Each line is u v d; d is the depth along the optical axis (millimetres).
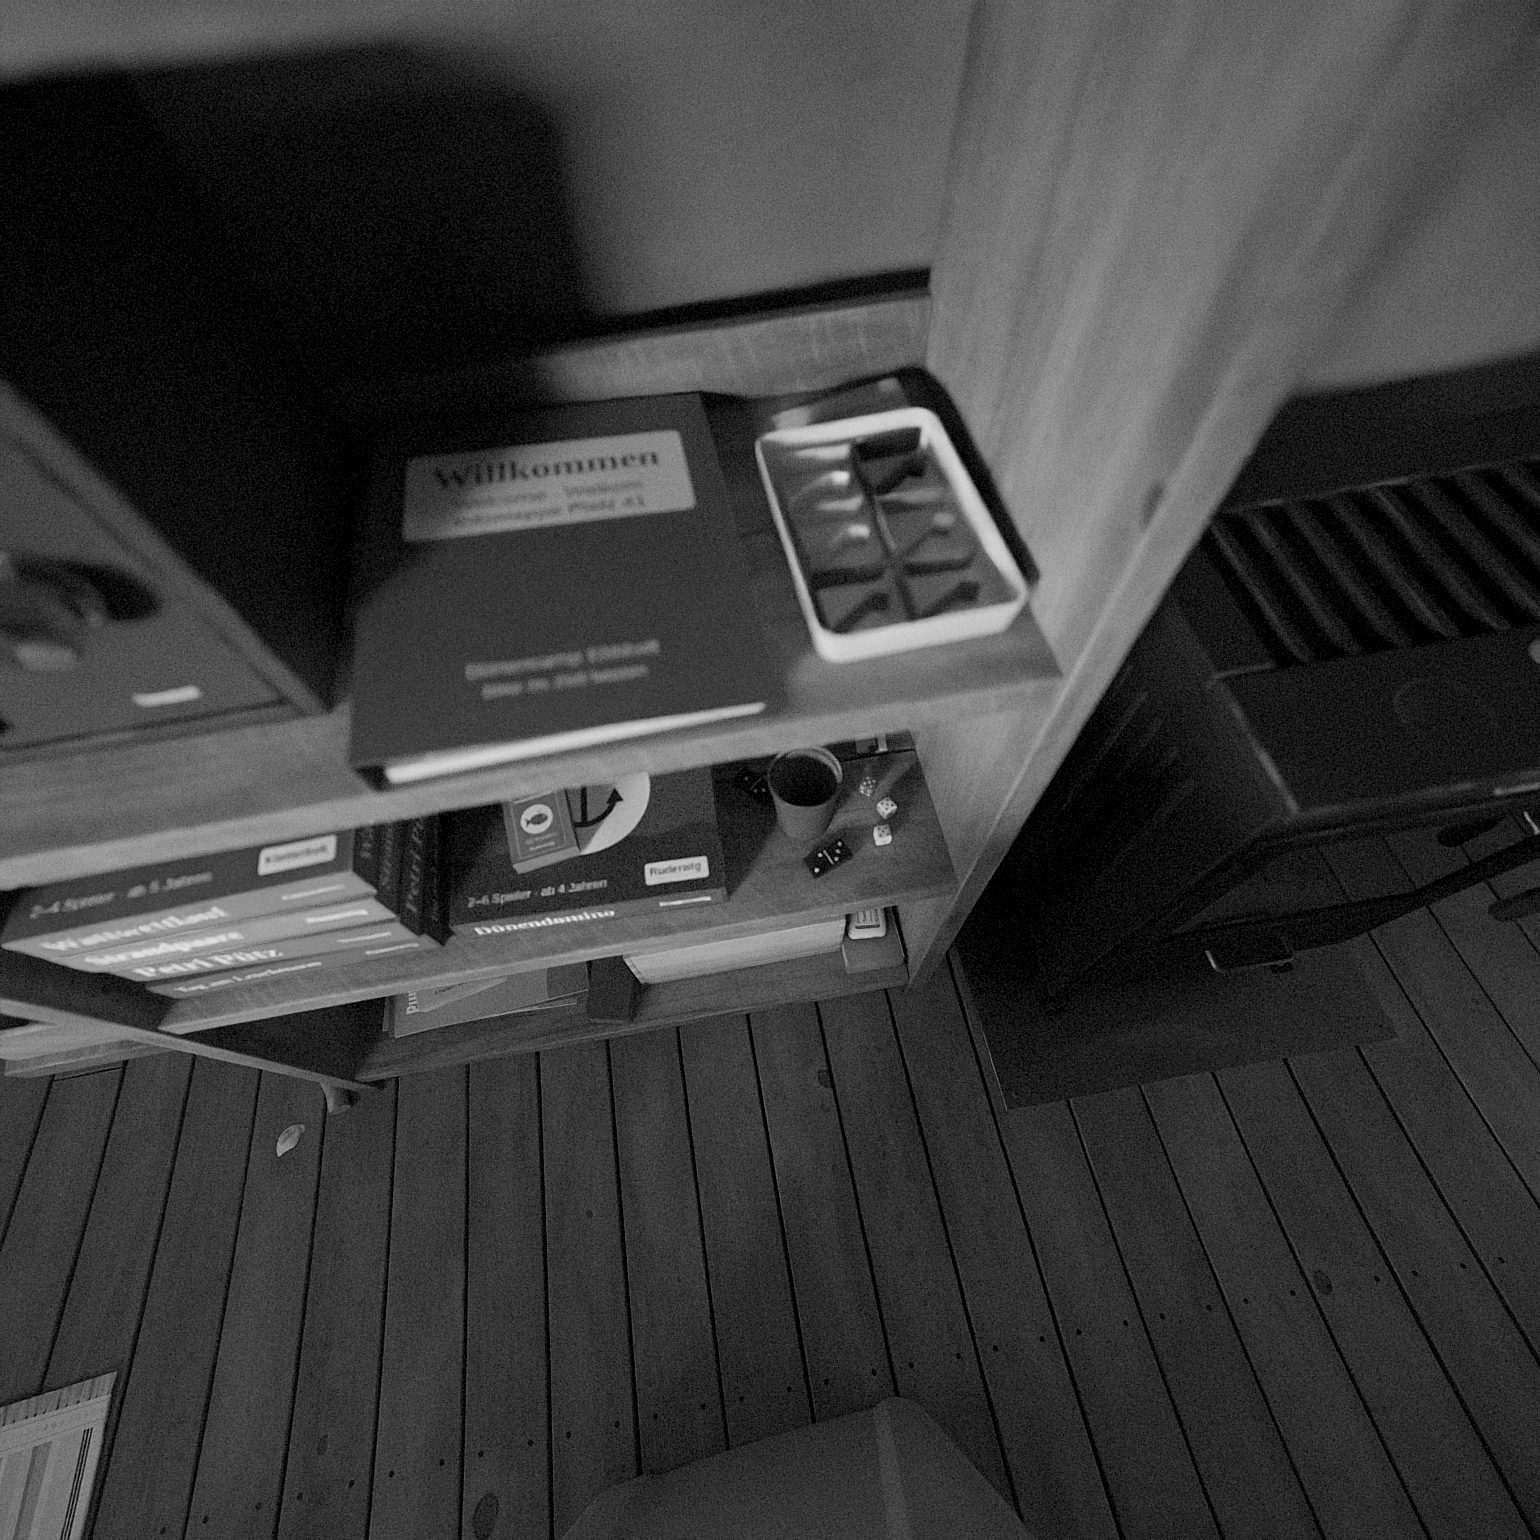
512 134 484
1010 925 1201
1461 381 789
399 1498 914
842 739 473
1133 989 1143
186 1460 946
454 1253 1030
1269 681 564
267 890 579
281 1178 1087
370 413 555
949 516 494
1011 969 1168
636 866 730
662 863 730
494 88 465
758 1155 1068
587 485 524
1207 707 604
